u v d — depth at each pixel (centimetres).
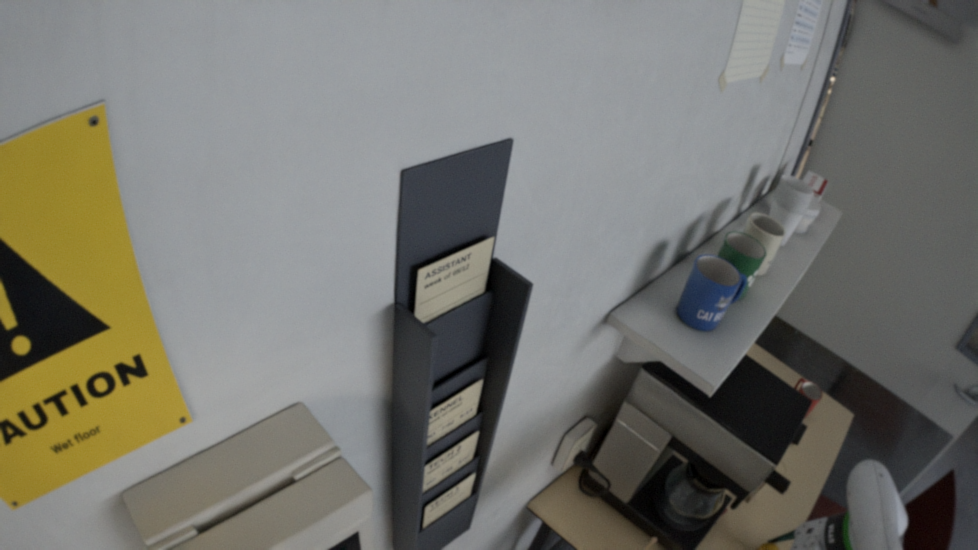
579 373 90.5
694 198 86.7
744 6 63.4
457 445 60.4
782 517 116.9
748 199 117.7
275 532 33.9
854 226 142.4
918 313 134.1
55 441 25.3
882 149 126.6
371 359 47.0
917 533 115.8
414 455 53.6
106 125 20.4
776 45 81.3
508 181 47.4
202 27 21.9
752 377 96.8
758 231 93.2
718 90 71.1
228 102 25.5
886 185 129.7
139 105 21.7
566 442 105.1
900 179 125.5
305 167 31.7
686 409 92.0
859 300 149.1
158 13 19.7
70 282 22.6
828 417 146.5
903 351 141.7
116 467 30.8
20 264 19.6
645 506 113.0
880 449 157.1
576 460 108.6
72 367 24.7
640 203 70.8
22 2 13.8
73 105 18.8
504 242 52.2
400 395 50.3
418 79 34.1
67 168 19.8
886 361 147.5
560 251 61.4
